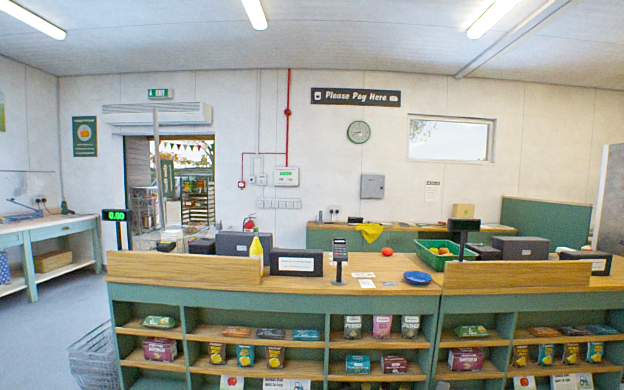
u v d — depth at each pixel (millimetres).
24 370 1481
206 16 1962
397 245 2865
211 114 3058
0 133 2440
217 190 3168
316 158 3118
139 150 6245
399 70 2962
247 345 1331
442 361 1395
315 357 1406
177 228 6429
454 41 2242
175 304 1234
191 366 1296
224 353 1333
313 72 3012
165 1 1758
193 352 1323
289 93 3041
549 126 3044
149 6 1804
